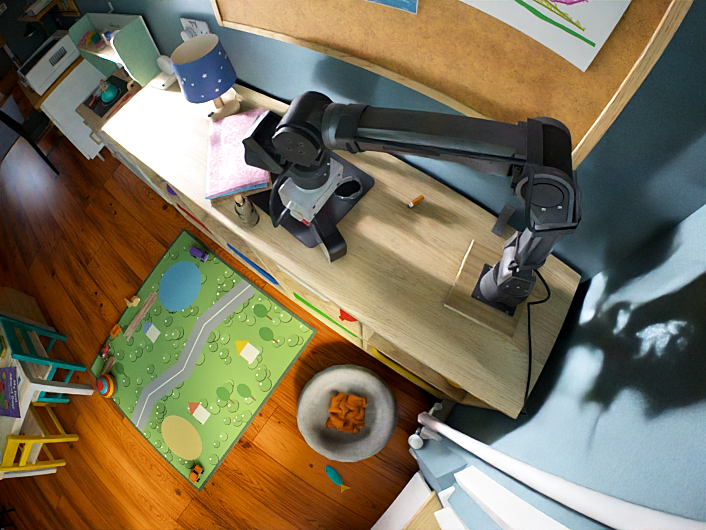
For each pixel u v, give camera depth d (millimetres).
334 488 1208
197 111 873
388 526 940
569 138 297
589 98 366
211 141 798
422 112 329
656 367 321
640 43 239
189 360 1381
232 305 1465
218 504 1165
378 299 684
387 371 1373
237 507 1165
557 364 639
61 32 1027
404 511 934
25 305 1308
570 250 686
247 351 1398
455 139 307
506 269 543
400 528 846
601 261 635
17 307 1205
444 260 709
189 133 844
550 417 530
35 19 729
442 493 685
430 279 696
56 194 1732
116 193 1697
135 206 1659
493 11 348
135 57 892
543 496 380
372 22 488
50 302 1471
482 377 628
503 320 652
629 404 337
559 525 296
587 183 510
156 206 1652
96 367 1353
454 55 461
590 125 402
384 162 791
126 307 1461
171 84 929
